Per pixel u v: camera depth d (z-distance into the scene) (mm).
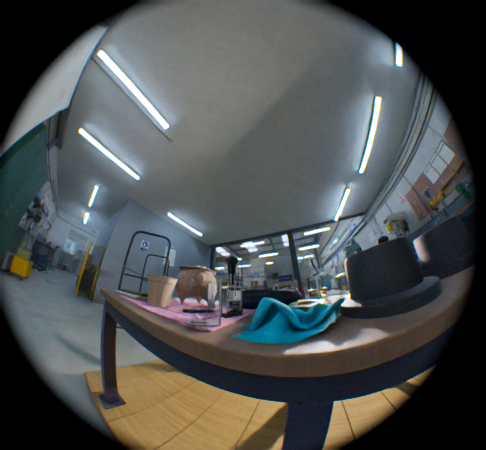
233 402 246
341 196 2566
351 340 61
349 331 79
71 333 363
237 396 284
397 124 731
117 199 2662
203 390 312
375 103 656
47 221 1773
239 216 3507
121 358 444
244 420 149
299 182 2340
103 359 172
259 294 347
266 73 816
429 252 78
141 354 595
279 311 146
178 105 1137
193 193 2687
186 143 1661
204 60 684
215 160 1977
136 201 2809
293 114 1231
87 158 1437
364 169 1748
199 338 116
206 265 5069
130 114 1078
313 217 3479
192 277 392
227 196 2794
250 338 117
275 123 1384
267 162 1993
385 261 102
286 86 921
